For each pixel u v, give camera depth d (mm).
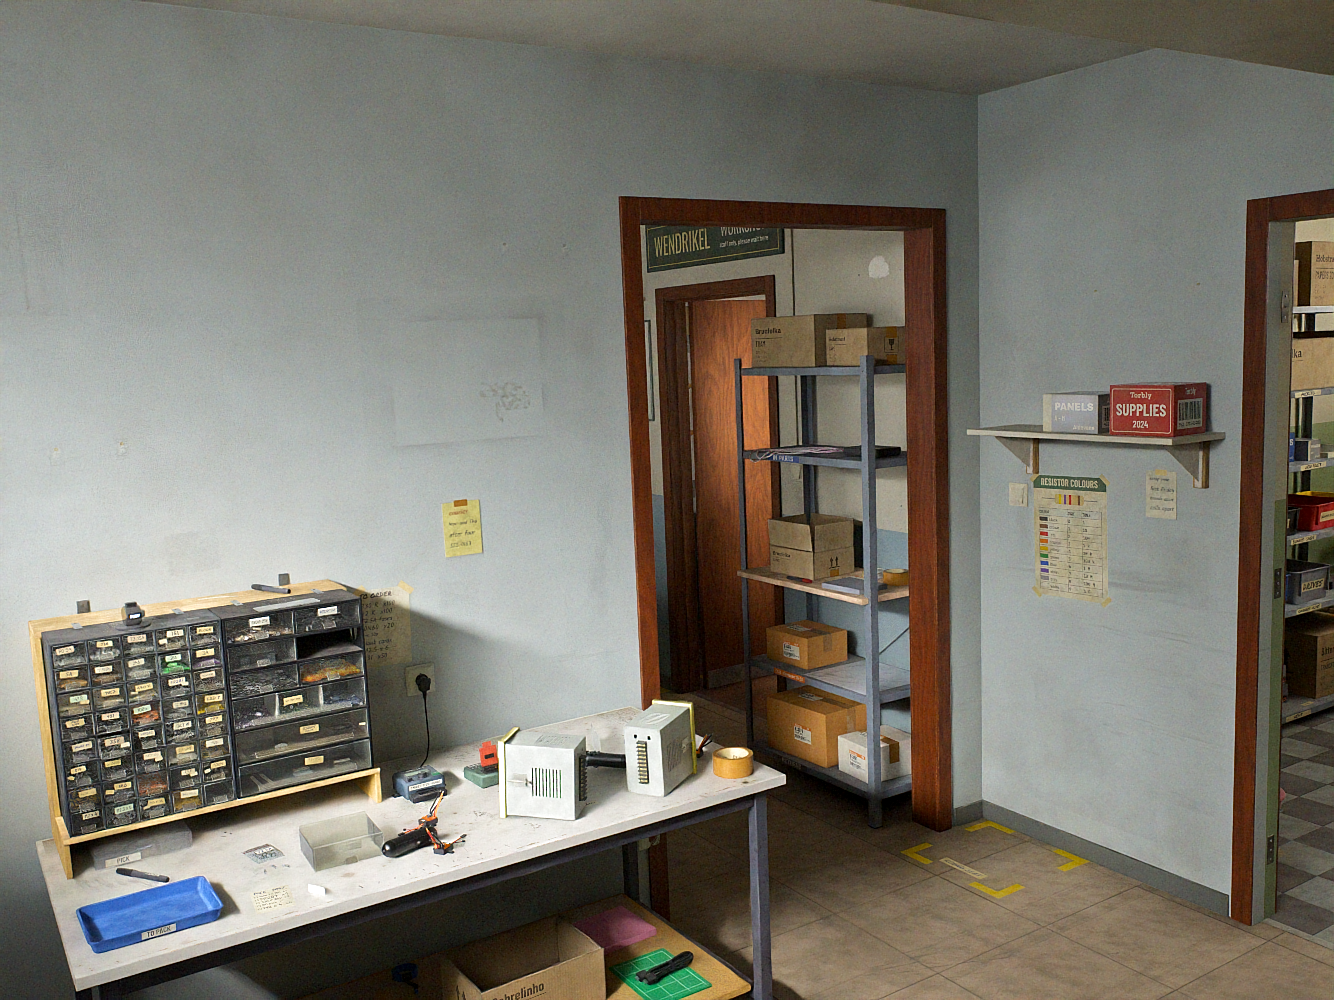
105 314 2727
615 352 3464
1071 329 3934
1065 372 3973
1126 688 3901
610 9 2930
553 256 3329
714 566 6243
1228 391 3491
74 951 2200
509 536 3332
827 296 4945
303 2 2771
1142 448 3755
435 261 3143
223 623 2635
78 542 2739
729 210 3623
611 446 3485
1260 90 3316
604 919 3379
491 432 3274
